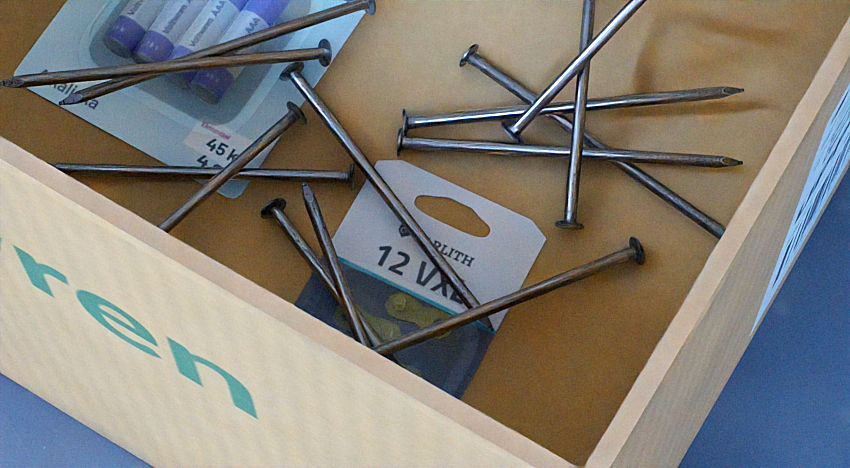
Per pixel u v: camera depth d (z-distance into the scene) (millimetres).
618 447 363
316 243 593
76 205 385
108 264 407
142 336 442
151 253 382
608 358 578
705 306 376
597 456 363
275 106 611
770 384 579
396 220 595
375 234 593
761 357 582
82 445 573
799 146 390
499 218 595
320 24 622
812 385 578
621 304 585
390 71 616
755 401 577
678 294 586
